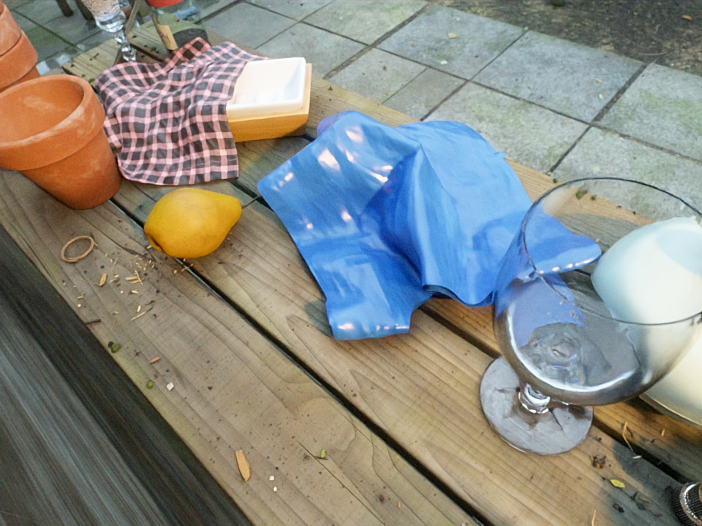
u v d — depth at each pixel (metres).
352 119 0.391
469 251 0.383
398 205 0.373
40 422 0.321
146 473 0.431
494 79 1.861
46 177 0.426
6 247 0.863
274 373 0.344
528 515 0.272
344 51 2.115
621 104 1.685
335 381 0.335
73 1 2.794
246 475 0.300
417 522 0.276
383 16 2.276
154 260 0.425
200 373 0.350
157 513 0.344
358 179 0.397
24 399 0.332
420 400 0.320
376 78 1.954
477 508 0.278
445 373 0.330
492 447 0.297
